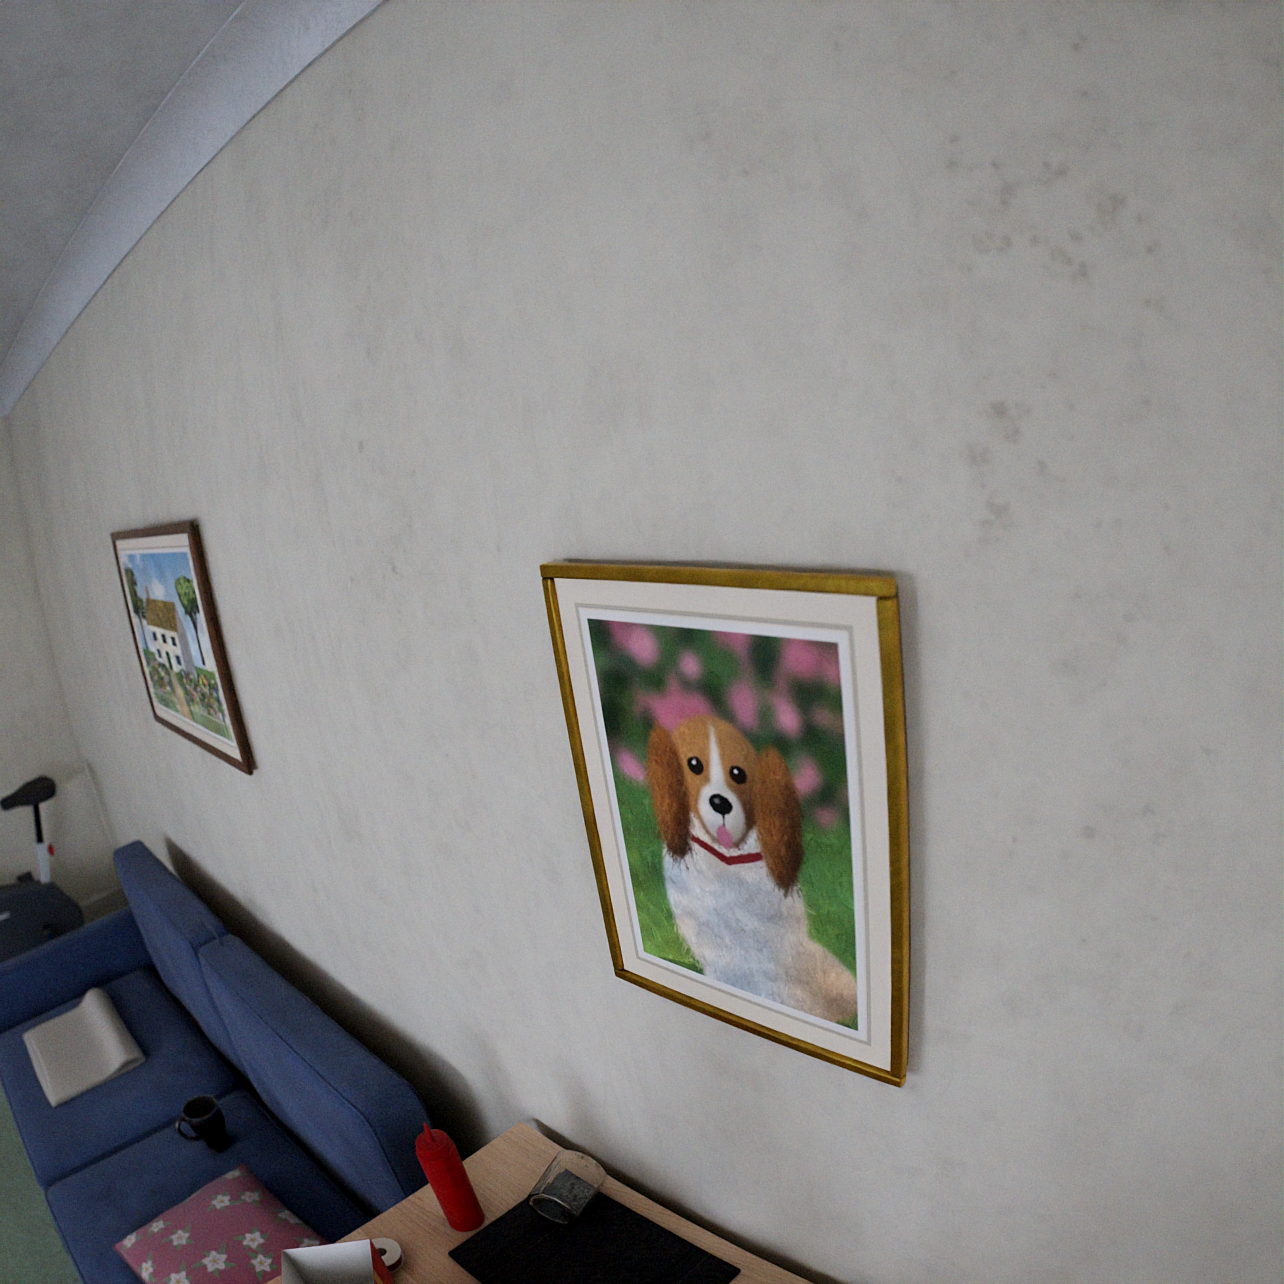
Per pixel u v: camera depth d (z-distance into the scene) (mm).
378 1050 1736
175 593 1670
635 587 776
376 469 1035
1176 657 505
